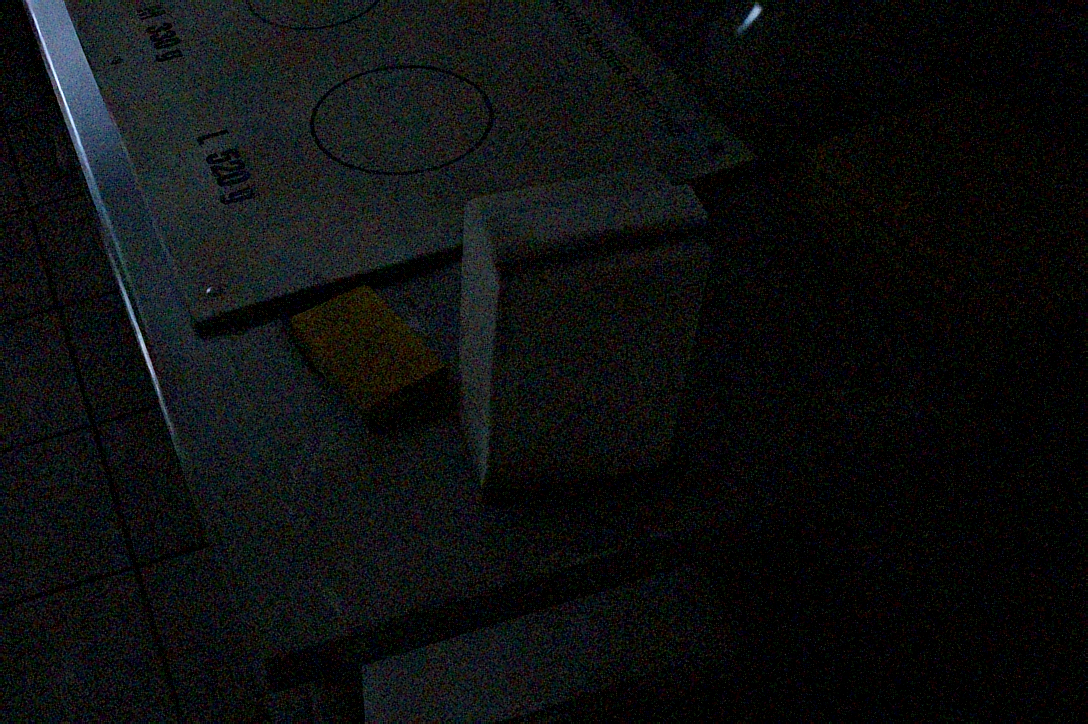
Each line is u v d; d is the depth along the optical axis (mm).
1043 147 891
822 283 911
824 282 911
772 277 921
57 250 2446
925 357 855
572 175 1005
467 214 741
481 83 1099
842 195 903
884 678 1444
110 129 1150
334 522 833
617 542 793
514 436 778
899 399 835
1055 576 1131
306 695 1461
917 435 815
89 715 1782
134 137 1117
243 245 1004
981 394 829
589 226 692
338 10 1204
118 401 2166
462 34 1151
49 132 2702
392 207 1010
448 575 794
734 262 936
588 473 814
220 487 865
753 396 853
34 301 2360
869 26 1097
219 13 1228
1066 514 987
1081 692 1140
